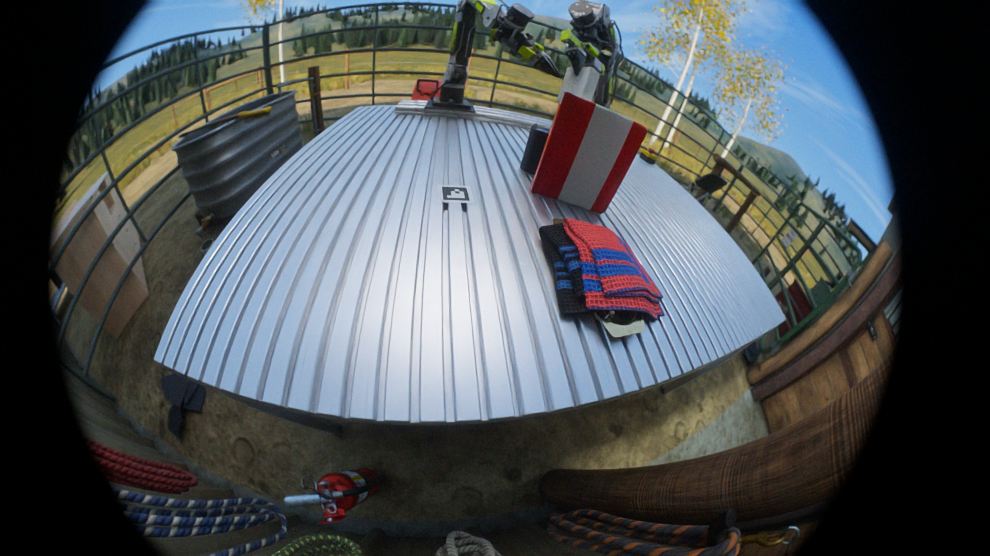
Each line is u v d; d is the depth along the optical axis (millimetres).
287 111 1285
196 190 810
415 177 455
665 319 295
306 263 274
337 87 5352
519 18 365
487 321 253
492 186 475
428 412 182
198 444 392
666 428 802
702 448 705
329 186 380
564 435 784
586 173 403
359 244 296
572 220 328
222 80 884
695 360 251
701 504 144
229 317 187
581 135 354
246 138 944
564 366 242
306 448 588
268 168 1244
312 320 215
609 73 601
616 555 137
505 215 390
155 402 361
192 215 1180
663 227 504
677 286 354
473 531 475
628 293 267
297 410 156
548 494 567
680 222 566
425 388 196
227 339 171
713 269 435
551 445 754
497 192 440
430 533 488
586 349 254
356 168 436
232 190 990
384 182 406
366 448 652
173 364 124
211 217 969
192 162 688
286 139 1377
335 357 197
